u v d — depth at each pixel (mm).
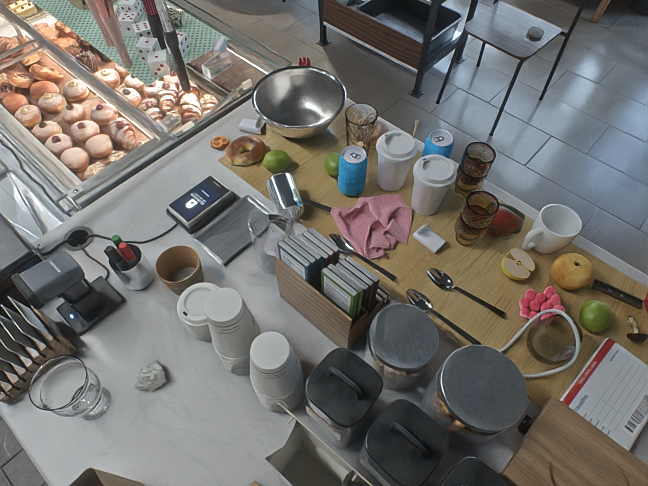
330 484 776
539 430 709
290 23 3070
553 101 2642
